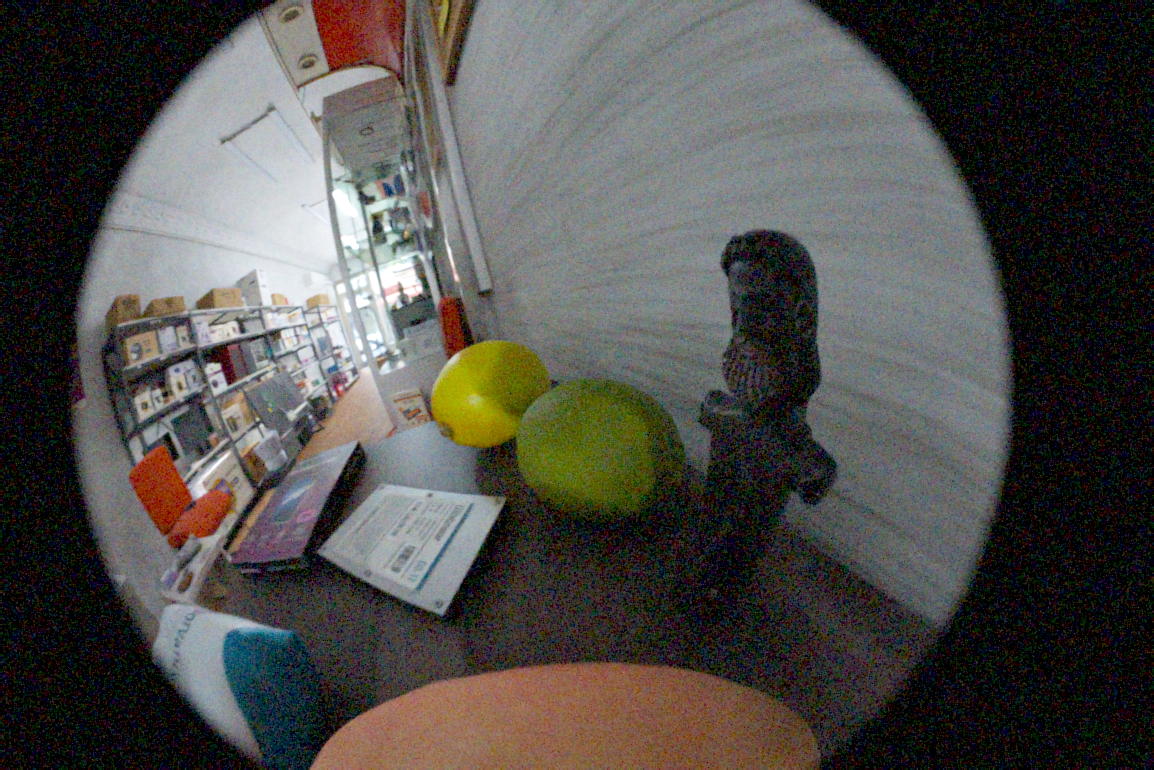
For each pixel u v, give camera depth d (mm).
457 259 464
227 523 1110
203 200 931
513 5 78
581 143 128
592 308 196
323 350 4687
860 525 50
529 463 109
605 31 60
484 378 172
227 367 1683
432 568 102
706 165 73
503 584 101
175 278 960
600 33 62
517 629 80
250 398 1818
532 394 187
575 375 267
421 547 115
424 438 249
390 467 211
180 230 855
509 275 353
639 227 123
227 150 698
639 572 92
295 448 2395
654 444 93
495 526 124
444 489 172
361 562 107
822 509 69
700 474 131
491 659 69
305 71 409
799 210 51
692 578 52
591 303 195
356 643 72
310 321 4449
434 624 84
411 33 237
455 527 125
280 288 3423
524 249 274
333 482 172
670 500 122
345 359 5345
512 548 119
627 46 60
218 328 1641
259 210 1912
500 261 369
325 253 4870
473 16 120
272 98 596
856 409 53
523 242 269
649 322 146
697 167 77
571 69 95
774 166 50
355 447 226
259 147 998
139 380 543
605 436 94
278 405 2256
